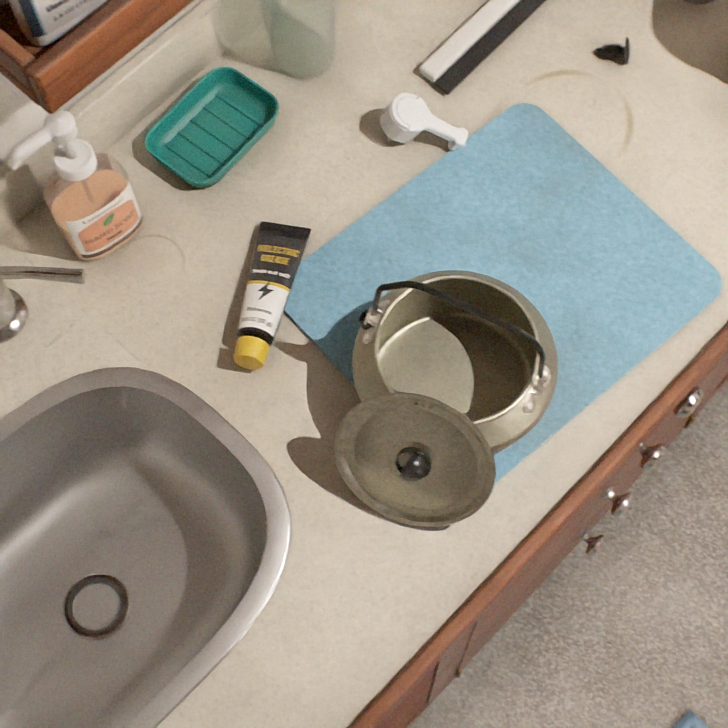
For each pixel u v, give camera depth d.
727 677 1.786
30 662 1.082
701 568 1.846
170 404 1.048
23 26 0.839
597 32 1.183
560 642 1.807
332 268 1.085
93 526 1.127
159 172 1.129
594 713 1.768
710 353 1.041
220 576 1.106
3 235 1.105
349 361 1.051
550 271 1.082
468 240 1.094
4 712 1.062
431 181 1.117
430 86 1.161
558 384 1.041
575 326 1.062
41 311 1.077
